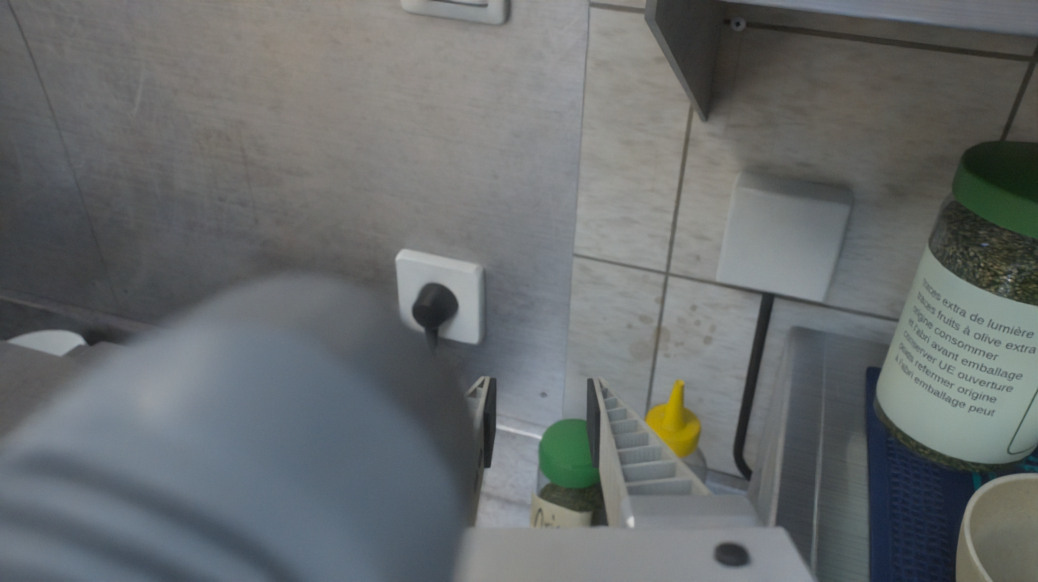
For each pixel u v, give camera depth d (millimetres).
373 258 708
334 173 672
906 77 494
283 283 55
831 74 507
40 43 698
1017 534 359
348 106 632
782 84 520
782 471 444
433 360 56
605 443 211
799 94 520
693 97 446
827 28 494
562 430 672
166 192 745
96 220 796
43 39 695
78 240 821
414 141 630
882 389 470
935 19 227
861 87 506
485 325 708
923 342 427
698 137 556
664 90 546
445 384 55
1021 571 363
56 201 800
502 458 770
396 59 597
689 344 651
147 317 852
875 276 569
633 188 592
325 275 737
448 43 577
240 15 620
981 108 490
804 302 598
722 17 502
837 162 535
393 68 602
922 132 508
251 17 618
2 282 898
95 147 744
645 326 655
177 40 651
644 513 157
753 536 145
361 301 55
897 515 416
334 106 637
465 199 644
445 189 645
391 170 652
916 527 410
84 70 699
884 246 556
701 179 572
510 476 780
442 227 666
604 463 213
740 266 562
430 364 55
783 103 526
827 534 408
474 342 706
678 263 614
